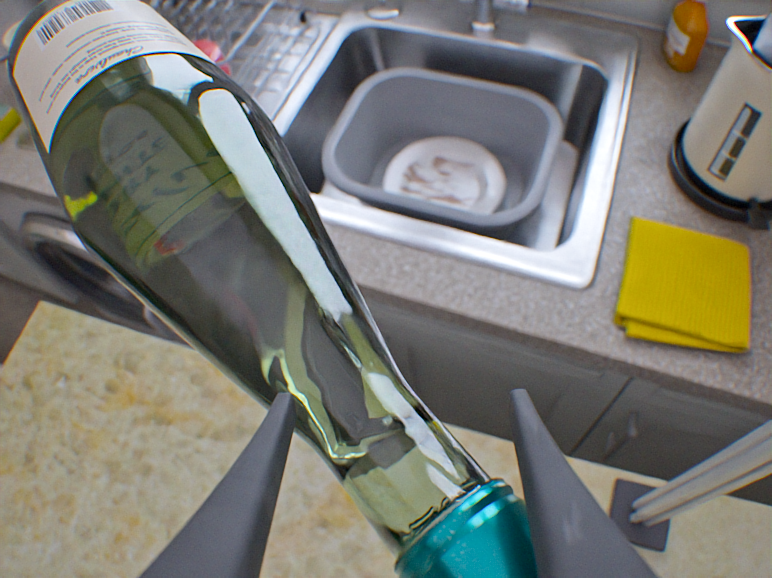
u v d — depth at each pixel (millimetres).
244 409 629
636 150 765
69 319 710
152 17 219
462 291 689
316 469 589
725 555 500
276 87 905
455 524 109
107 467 611
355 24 954
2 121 910
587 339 642
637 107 804
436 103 964
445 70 978
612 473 553
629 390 776
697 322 623
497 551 104
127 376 663
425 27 931
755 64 551
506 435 1191
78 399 655
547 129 867
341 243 740
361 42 978
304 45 950
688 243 673
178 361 665
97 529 578
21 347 698
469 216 788
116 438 626
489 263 699
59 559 565
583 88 897
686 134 711
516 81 941
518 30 906
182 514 579
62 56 194
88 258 1135
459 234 725
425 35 933
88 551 567
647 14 876
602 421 910
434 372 1021
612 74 838
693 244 671
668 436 885
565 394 870
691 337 619
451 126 988
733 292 635
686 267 659
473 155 982
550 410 974
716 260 658
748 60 559
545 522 92
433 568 107
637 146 768
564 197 945
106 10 211
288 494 579
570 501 95
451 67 968
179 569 85
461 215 790
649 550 513
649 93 815
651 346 629
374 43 983
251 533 94
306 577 538
